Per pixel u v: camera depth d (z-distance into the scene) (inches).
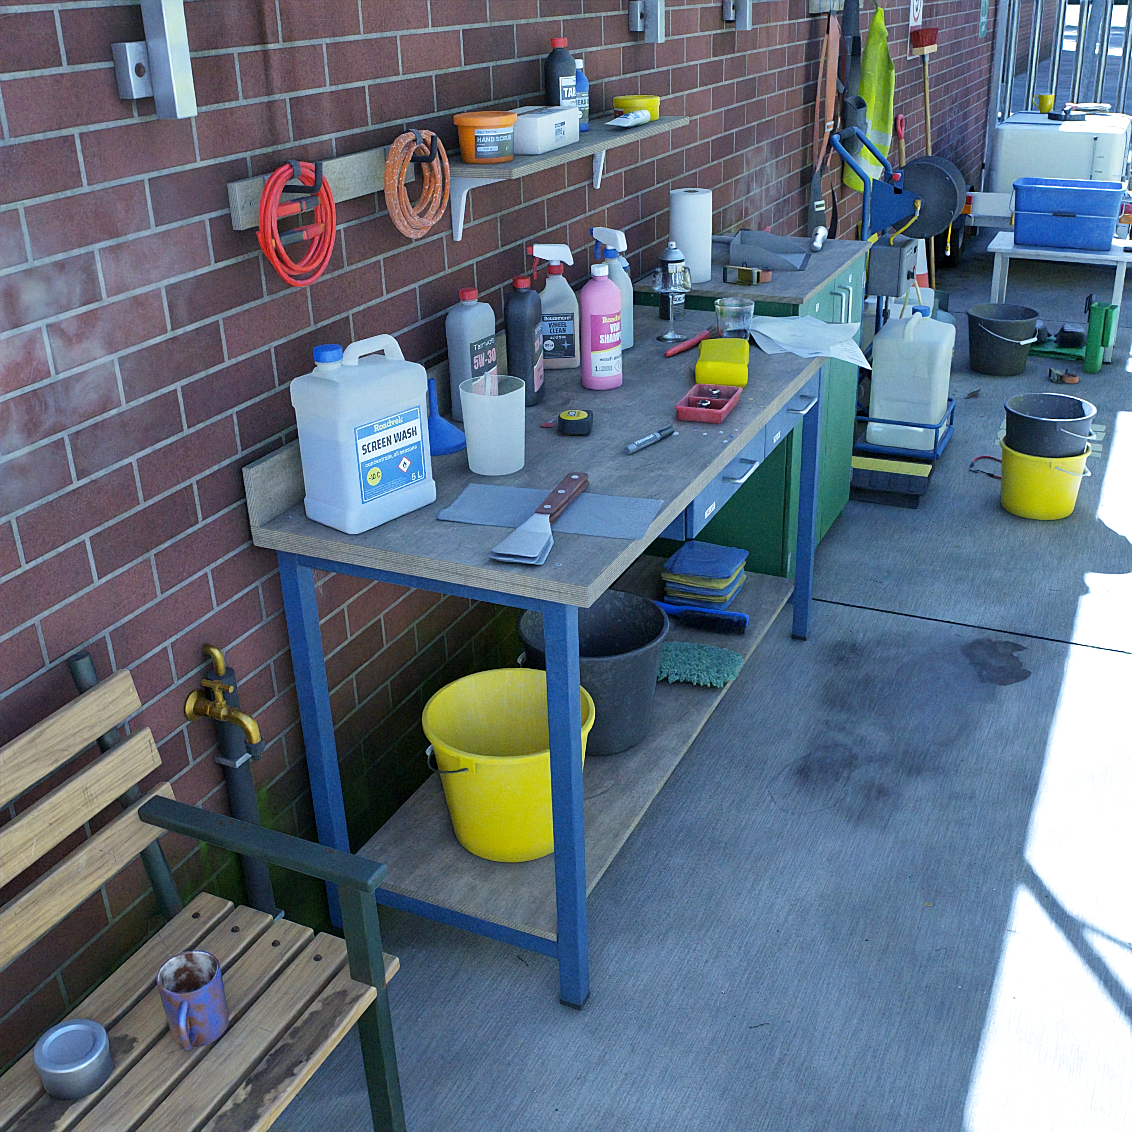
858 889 97.32
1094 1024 83.72
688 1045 83.58
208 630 78.36
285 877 90.42
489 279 103.97
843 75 182.58
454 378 95.66
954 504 165.86
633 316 124.99
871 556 152.04
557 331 107.64
